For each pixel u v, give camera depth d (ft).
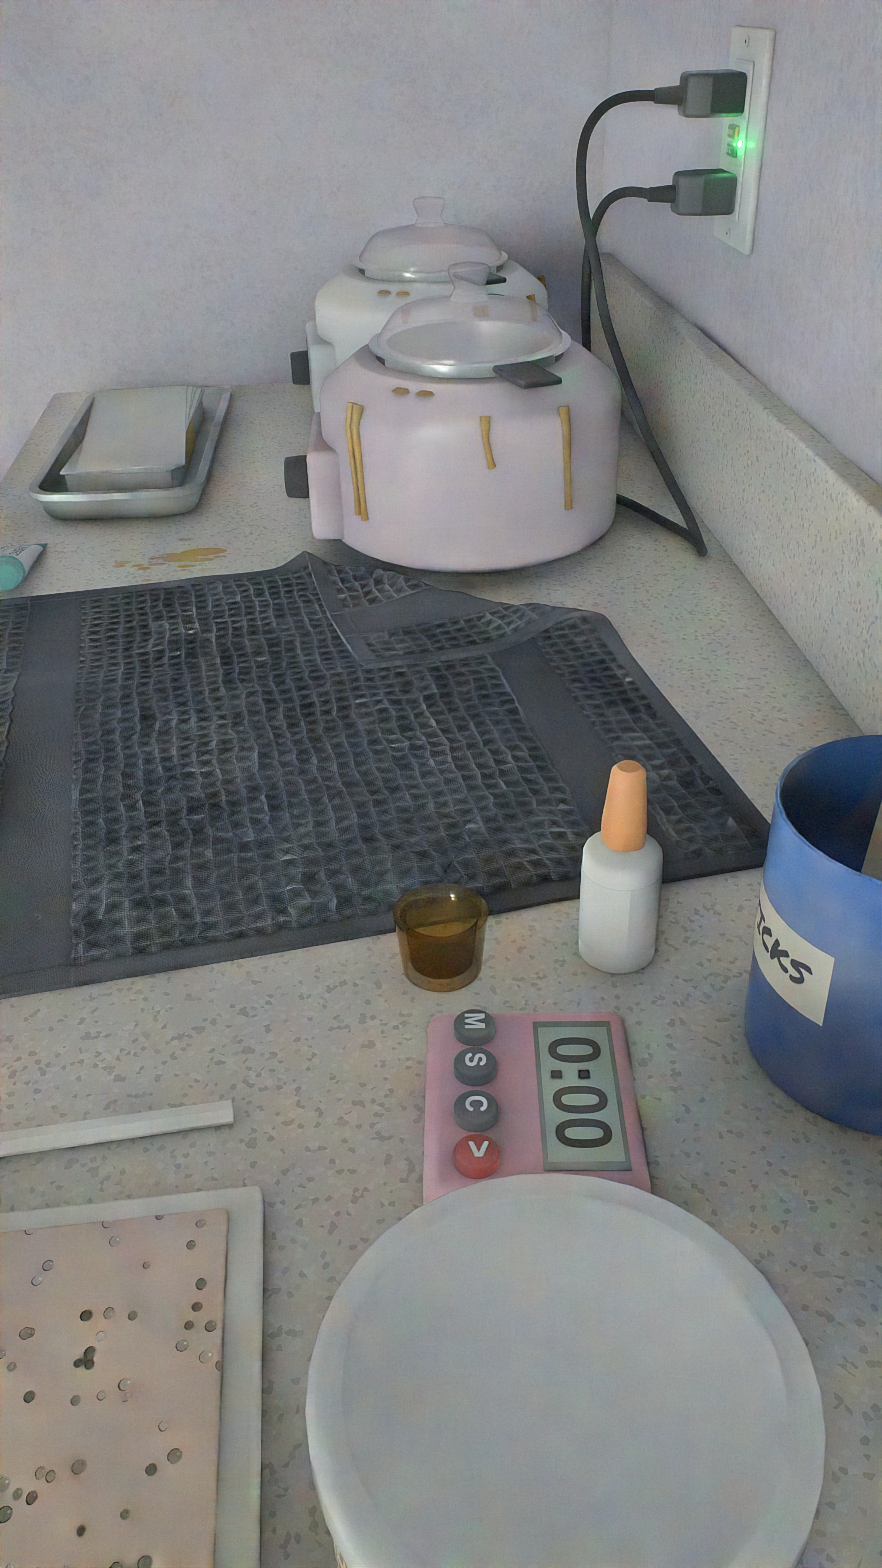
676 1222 0.888
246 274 3.697
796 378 2.248
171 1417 0.980
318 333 3.243
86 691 2.056
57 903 1.589
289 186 3.583
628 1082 1.256
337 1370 0.799
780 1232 1.170
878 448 1.931
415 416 2.280
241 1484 0.948
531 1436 0.763
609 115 3.519
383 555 2.446
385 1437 0.765
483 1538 0.715
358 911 1.572
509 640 2.181
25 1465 0.951
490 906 1.576
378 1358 0.808
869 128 1.890
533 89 3.513
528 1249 0.875
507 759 1.850
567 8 3.418
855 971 1.168
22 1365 1.020
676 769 1.841
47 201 3.544
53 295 3.676
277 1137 1.278
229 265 3.679
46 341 3.742
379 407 2.316
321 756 1.869
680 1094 1.316
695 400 2.690
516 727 1.931
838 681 2.010
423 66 3.457
